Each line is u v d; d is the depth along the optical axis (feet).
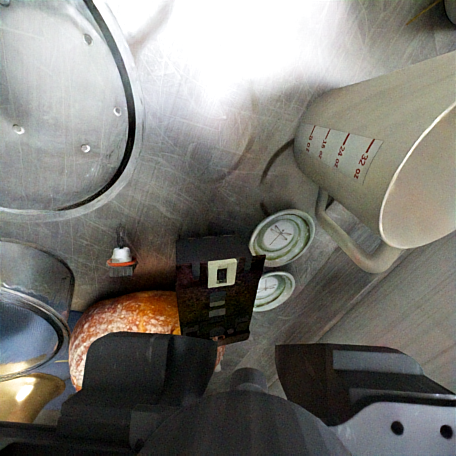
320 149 0.582
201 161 0.700
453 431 0.168
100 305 0.832
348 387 0.187
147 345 0.234
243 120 0.662
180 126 0.625
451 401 0.179
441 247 0.843
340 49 0.623
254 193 0.826
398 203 0.648
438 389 0.189
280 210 0.910
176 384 0.260
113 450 0.186
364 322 1.024
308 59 0.615
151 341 0.234
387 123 0.402
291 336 1.294
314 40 0.593
